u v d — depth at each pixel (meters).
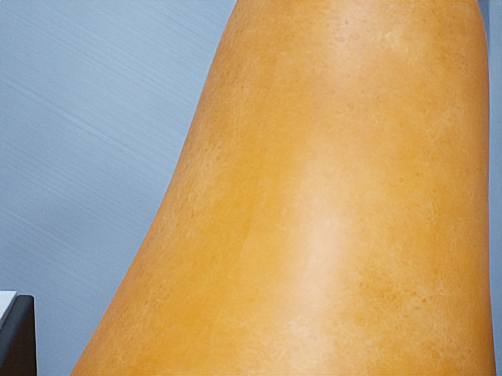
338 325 0.125
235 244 0.130
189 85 0.329
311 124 0.132
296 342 0.124
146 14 0.325
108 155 0.328
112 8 0.324
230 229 0.131
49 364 0.331
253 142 0.135
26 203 0.326
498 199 0.343
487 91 0.143
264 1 0.141
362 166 0.131
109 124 0.327
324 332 0.124
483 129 0.140
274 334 0.125
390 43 0.135
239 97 0.138
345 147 0.131
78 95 0.325
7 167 0.325
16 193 0.326
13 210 0.326
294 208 0.129
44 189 0.327
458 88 0.137
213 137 0.139
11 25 0.321
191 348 0.127
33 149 0.325
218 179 0.136
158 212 0.144
